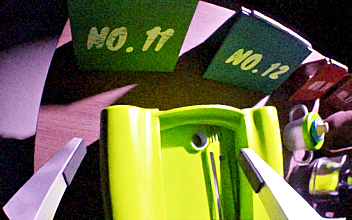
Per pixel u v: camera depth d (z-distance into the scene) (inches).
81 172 8.29
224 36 10.90
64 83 9.29
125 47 8.92
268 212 2.71
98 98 9.68
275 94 13.49
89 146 8.83
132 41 8.65
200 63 12.16
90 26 7.27
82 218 7.47
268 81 11.77
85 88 9.60
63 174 2.68
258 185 3.19
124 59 9.67
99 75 10.05
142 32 8.26
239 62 10.42
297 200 2.47
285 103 13.61
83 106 9.31
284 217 2.21
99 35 7.87
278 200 2.55
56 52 9.58
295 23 40.21
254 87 12.45
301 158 12.66
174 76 11.34
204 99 11.47
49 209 1.98
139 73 10.77
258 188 3.19
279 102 13.40
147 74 10.89
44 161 7.74
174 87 11.14
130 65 10.18
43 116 8.39
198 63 12.12
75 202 7.65
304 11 34.44
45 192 2.06
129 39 8.50
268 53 9.56
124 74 10.49
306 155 12.95
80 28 7.20
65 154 3.14
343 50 44.51
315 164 9.86
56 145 8.24
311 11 33.48
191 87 11.45
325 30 38.52
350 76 12.22
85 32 7.49
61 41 9.86
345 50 43.00
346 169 7.11
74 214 7.39
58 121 8.63
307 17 36.19
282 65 10.28
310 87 12.27
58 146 8.27
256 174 3.37
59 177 2.56
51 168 2.63
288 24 37.92
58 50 9.65
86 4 6.17
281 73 10.94
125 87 10.30
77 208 7.57
